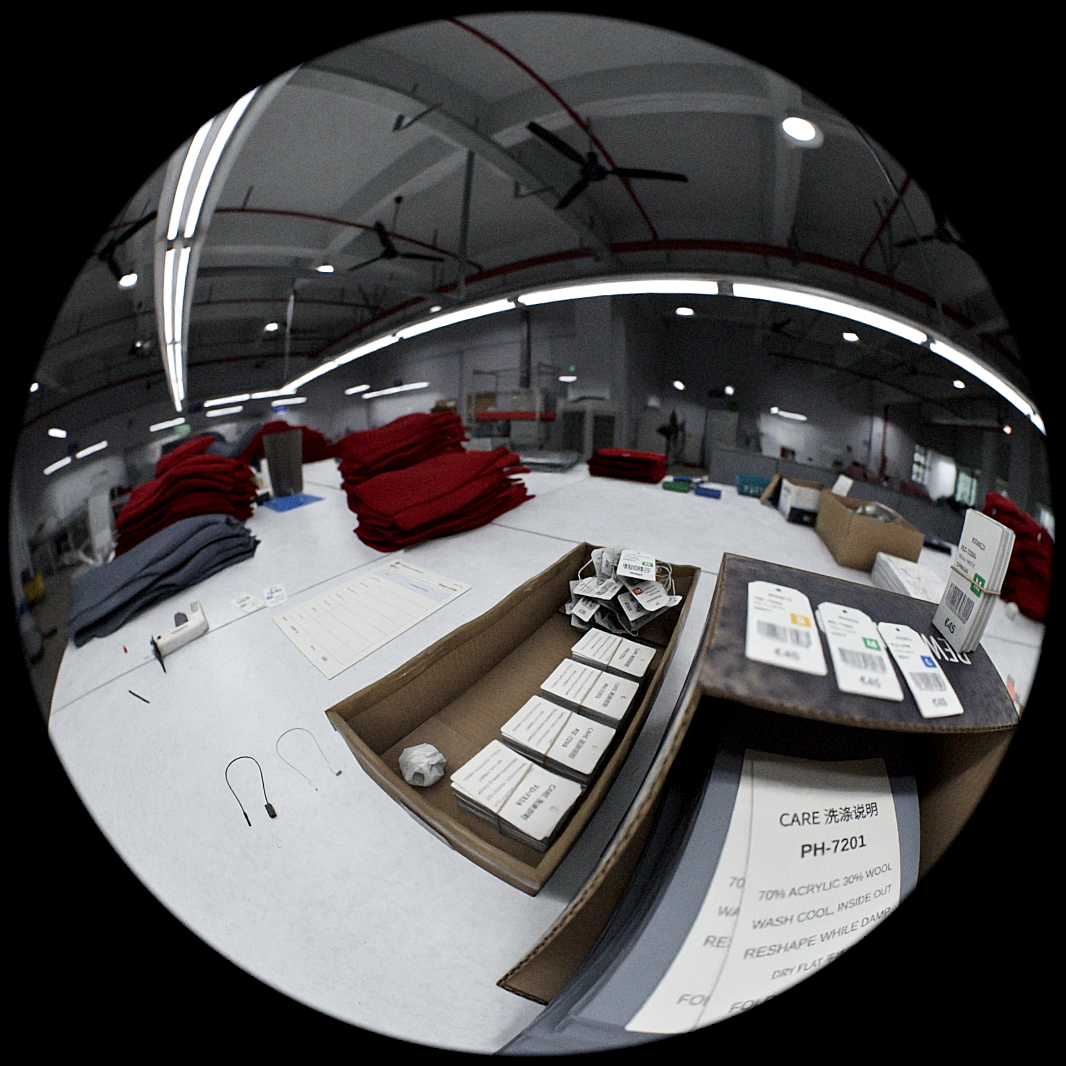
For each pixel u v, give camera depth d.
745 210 2.388
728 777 0.142
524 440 7.655
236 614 0.417
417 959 0.065
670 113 0.998
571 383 11.065
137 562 0.348
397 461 1.172
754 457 4.973
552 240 4.394
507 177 2.082
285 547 0.709
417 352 9.006
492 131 1.330
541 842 0.156
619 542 0.783
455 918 0.108
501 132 1.321
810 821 0.088
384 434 1.216
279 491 1.228
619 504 1.118
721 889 0.072
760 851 0.085
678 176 1.196
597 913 0.110
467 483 0.870
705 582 0.586
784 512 1.032
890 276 1.260
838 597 0.160
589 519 0.951
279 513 1.004
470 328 7.772
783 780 0.125
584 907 0.116
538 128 0.888
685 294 6.120
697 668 0.130
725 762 0.154
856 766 0.106
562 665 0.315
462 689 0.334
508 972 0.059
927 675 0.068
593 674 0.301
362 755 0.171
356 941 0.065
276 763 0.201
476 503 0.868
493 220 3.859
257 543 0.717
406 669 0.259
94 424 2.394
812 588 0.175
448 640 0.299
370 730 0.231
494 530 0.852
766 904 0.051
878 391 7.015
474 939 0.092
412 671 0.265
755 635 0.136
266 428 2.070
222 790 0.142
